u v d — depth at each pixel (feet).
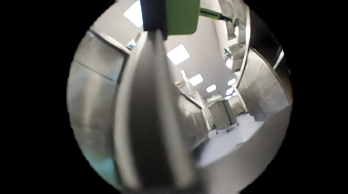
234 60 3.854
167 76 0.435
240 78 3.424
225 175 0.186
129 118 0.289
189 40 6.215
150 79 0.399
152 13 0.743
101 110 0.578
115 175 0.298
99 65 0.660
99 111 0.549
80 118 0.284
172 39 5.815
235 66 4.417
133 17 2.951
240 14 1.275
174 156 0.227
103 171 0.213
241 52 3.256
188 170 0.204
